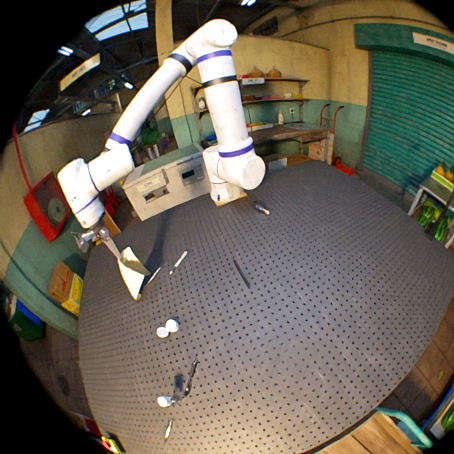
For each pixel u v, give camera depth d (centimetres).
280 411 26.4
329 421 21.6
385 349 34.0
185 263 64.9
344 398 26.3
